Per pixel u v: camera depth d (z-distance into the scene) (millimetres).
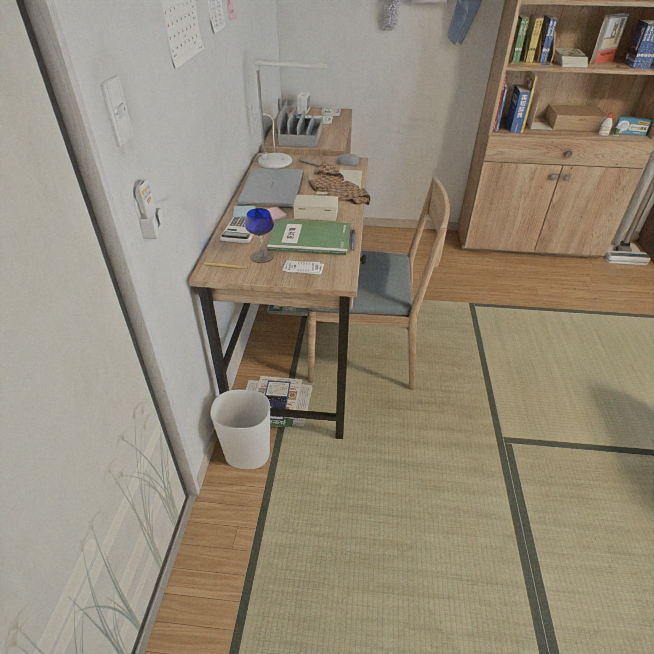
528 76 2385
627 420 1954
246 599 1439
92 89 904
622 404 2018
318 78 2613
